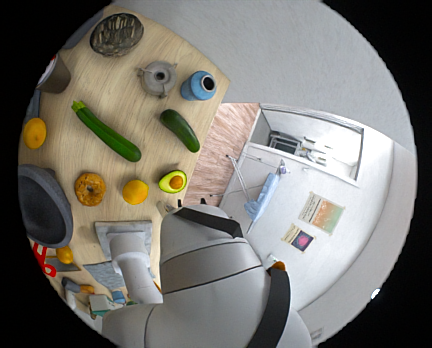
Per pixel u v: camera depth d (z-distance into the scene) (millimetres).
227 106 1493
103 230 192
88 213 165
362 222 622
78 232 138
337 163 2254
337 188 1008
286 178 1556
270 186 1317
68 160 108
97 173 172
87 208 162
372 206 547
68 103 69
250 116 1946
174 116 220
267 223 1626
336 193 1009
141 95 185
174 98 241
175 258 50
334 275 645
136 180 230
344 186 935
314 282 815
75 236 128
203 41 171
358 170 793
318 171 1237
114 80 126
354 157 1504
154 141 254
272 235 1526
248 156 2054
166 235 77
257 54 174
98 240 191
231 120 1657
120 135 175
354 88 87
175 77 190
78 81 65
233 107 1578
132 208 264
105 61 86
